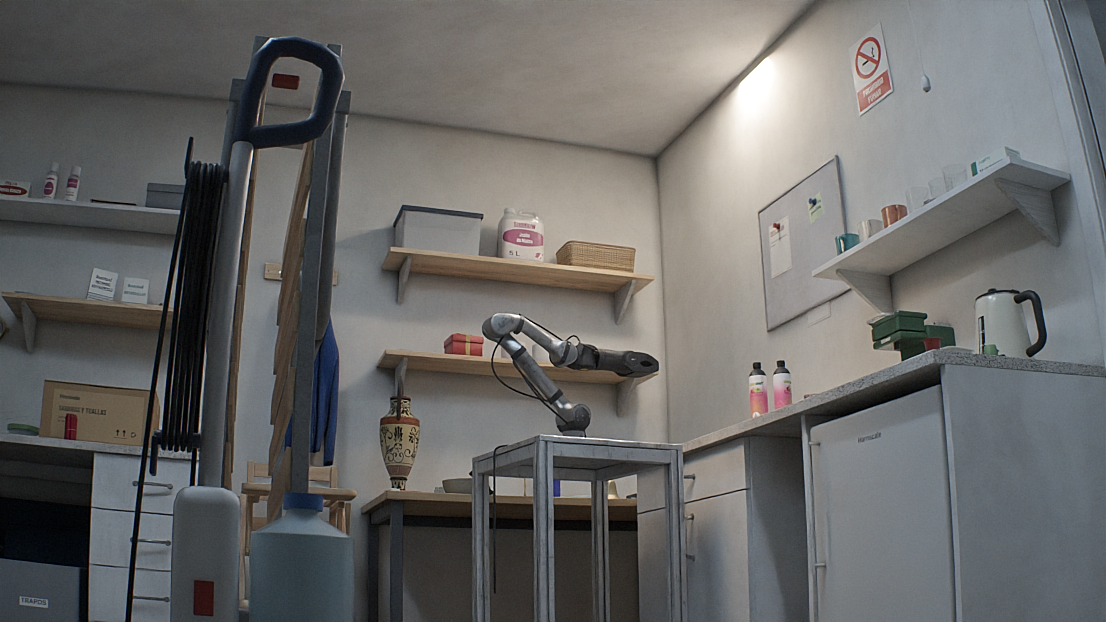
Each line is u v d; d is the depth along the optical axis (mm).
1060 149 2267
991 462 1858
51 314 3482
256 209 4015
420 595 3826
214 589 847
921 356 1910
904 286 2887
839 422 2219
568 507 3528
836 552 2169
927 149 2812
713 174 4202
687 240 4401
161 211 3623
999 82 2500
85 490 3441
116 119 3878
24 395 3440
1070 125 2216
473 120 4401
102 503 2948
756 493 2607
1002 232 2475
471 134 4483
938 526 1840
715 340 4063
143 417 3179
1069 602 1847
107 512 2946
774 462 2654
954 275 2662
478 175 4438
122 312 3478
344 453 3878
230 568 861
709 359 4100
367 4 3455
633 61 3921
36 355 3500
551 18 3603
